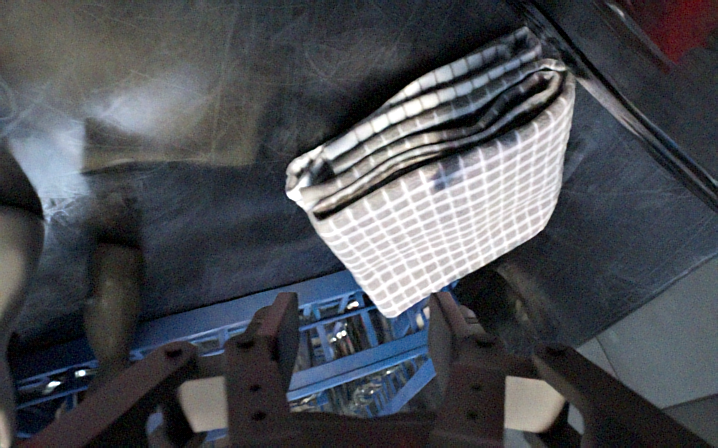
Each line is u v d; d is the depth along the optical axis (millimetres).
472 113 224
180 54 177
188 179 239
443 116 225
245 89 206
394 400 685
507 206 266
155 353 99
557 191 288
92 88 171
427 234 262
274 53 196
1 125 167
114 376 219
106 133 192
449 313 128
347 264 271
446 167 211
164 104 194
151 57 172
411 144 224
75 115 178
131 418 77
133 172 218
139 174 221
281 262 356
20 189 196
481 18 225
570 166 414
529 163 231
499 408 71
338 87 229
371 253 264
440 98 228
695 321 334
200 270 319
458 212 247
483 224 275
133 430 77
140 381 86
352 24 200
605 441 75
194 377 98
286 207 298
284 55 199
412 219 243
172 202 249
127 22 156
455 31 226
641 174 339
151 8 156
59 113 174
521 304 537
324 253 372
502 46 230
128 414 76
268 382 80
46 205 210
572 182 420
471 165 211
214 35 177
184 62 181
